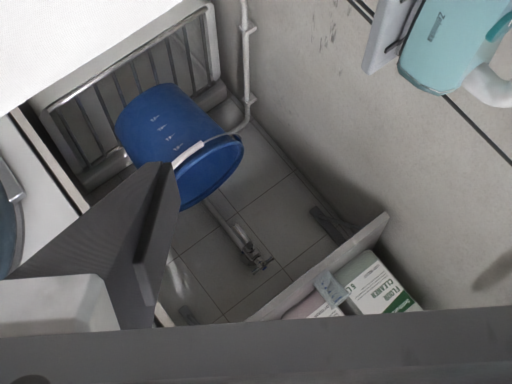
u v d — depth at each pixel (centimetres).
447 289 164.8
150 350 8.6
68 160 188.2
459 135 118.5
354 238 161.0
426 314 8.4
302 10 140.5
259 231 199.6
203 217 201.3
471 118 112.3
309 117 173.3
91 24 43.1
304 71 158.4
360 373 6.4
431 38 78.2
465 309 8.4
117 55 167.6
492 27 73.6
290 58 160.8
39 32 41.0
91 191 205.9
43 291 10.6
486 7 71.3
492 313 8.3
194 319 188.9
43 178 141.1
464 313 8.3
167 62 209.4
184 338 8.7
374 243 180.1
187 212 202.0
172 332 8.8
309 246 197.8
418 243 162.8
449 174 129.9
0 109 43.6
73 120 202.3
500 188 117.7
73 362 8.6
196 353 8.5
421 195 145.7
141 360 8.5
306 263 195.9
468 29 74.3
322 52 144.4
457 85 83.9
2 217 133.6
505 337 8.0
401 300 171.2
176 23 171.1
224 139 179.3
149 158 177.9
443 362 7.8
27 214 138.2
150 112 180.1
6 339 9.2
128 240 12.5
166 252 14.2
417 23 78.5
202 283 194.0
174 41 212.1
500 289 140.9
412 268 176.1
